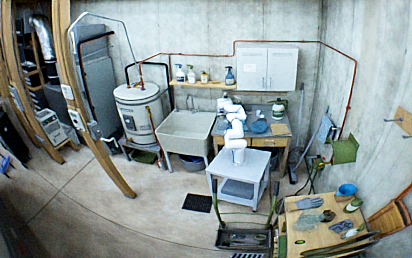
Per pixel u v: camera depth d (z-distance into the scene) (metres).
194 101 2.366
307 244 0.333
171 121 2.171
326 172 1.422
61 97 1.849
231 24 2.228
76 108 1.033
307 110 2.307
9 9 1.091
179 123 2.215
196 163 1.896
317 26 2.182
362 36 1.231
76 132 1.919
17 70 1.176
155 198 1.312
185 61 2.307
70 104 1.048
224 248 0.510
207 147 1.787
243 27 2.225
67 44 1.033
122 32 2.311
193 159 2.032
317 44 2.205
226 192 1.396
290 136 1.738
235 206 1.350
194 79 2.202
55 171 1.014
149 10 2.258
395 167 0.603
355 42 1.333
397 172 0.565
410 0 0.747
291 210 0.740
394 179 0.552
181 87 2.346
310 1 2.154
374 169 0.765
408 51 0.759
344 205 0.716
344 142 1.145
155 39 2.296
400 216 0.203
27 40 2.264
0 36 1.067
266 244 0.589
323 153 1.635
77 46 1.683
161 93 2.157
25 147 0.907
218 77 2.309
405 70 0.766
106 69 2.197
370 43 1.122
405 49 0.783
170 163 1.854
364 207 0.606
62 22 0.988
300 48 2.220
